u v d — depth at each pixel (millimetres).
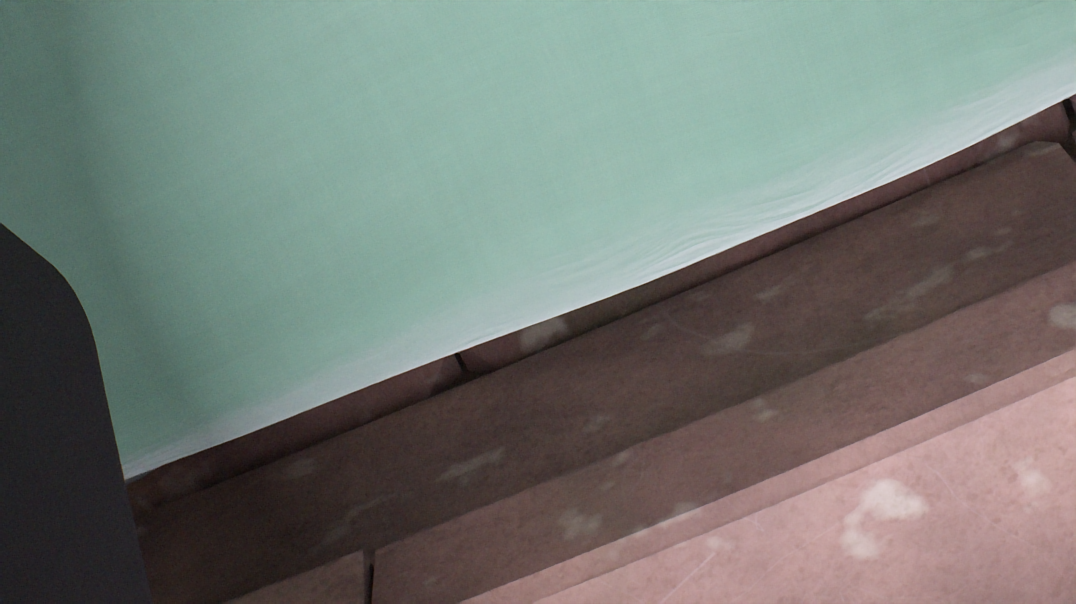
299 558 604
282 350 442
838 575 533
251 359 441
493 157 442
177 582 616
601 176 446
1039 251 634
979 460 530
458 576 530
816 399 556
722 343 653
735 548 522
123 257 435
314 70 432
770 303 671
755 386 613
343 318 442
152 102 427
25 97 420
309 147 436
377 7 431
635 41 444
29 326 73
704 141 448
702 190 450
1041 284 573
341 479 654
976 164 744
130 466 451
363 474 652
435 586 529
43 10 415
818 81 450
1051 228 648
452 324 455
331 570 553
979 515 536
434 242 442
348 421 725
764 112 449
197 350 440
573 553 521
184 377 440
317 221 440
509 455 626
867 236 698
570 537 530
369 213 440
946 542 537
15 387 69
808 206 474
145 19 421
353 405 727
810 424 544
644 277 475
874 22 450
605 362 673
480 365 731
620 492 544
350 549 598
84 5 417
